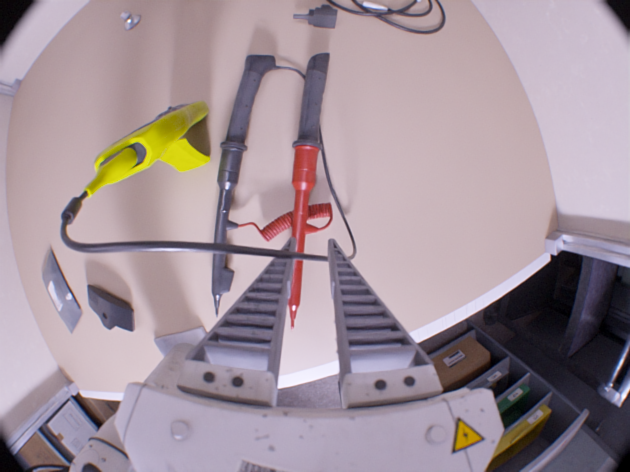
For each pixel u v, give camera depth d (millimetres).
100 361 362
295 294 308
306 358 373
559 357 537
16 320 248
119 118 289
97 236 320
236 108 274
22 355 224
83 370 367
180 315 351
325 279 353
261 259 343
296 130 318
